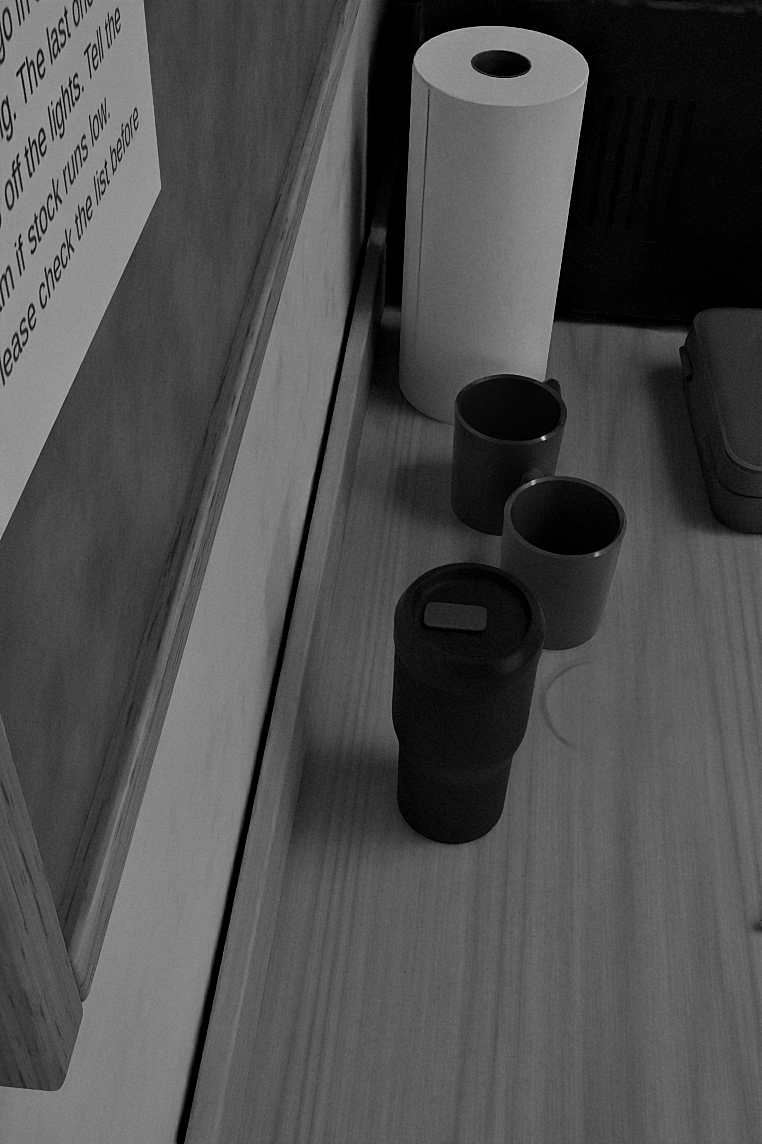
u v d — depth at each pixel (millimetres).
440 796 776
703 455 1047
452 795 773
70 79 276
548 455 957
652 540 1006
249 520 662
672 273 1152
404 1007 737
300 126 612
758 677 913
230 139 454
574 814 830
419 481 1046
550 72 931
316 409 915
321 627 884
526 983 749
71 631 315
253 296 515
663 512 1028
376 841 812
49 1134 392
